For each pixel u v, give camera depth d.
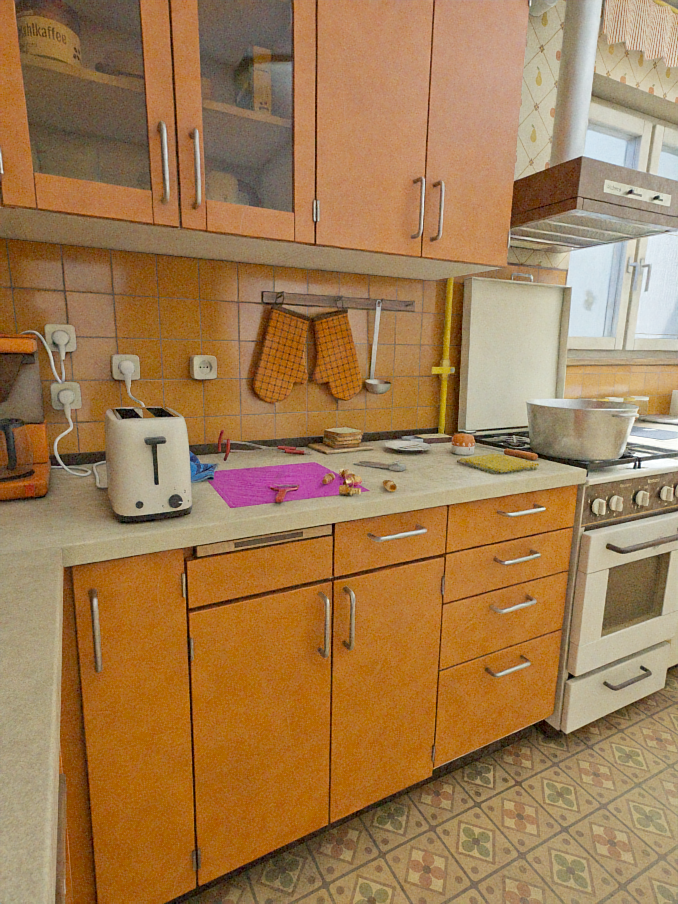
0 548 0.777
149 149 0.980
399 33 1.169
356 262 1.393
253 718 1.037
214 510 0.969
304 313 1.541
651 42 1.922
